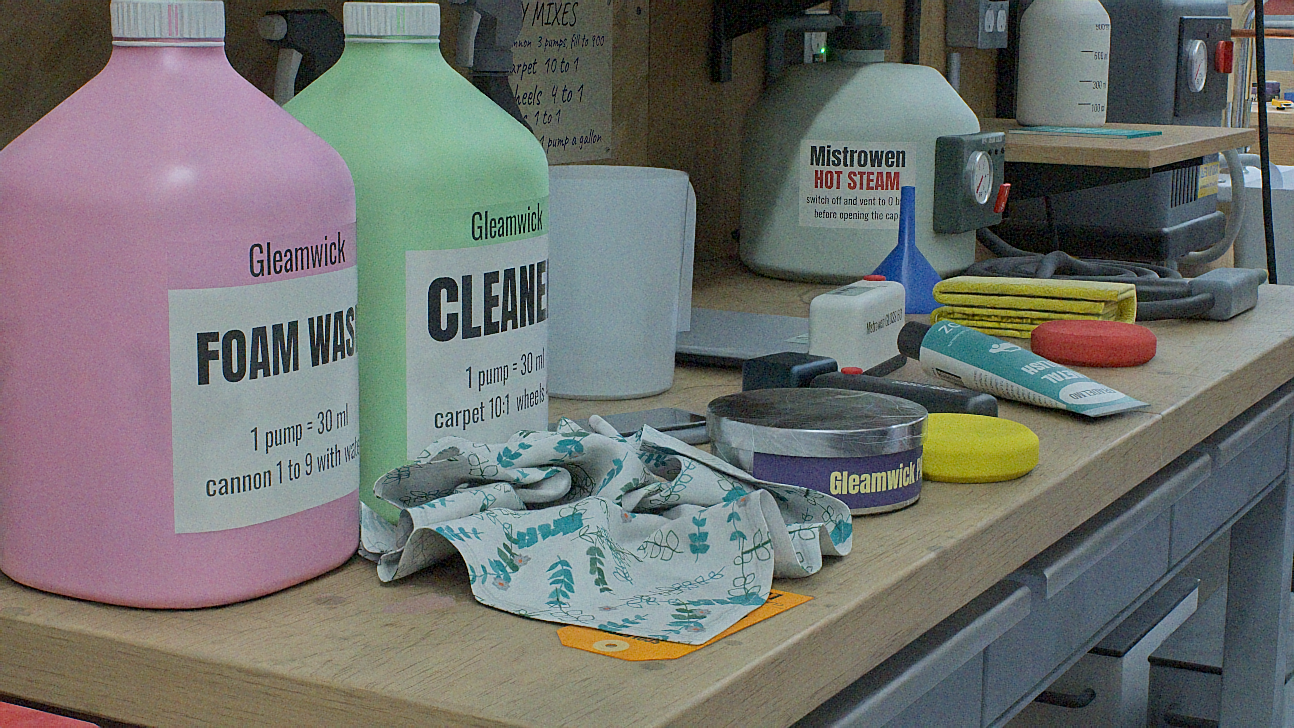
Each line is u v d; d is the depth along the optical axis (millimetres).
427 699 767
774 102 1941
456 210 991
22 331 872
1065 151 2095
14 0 1262
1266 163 2868
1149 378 1457
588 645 831
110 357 851
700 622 858
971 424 1172
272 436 878
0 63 1257
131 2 878
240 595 877
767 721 828
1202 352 1572
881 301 1430
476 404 1017
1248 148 3868
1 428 892
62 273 855
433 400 1000
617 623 855
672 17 1996
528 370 1054
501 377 1032
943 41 2630
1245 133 2405
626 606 879
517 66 1760
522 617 870
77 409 862
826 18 2028
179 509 858
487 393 1023
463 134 1003
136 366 848
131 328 846
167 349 846
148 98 867
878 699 969
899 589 944
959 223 1899
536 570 908
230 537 869
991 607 1111
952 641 1056
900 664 1012
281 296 874
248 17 1452
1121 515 1321
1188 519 1591
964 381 1379
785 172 1917
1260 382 1575
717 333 1515
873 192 1891
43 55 1287
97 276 847
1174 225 2751
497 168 1013
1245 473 1752
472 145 1003
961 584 1018
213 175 845
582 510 936
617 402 1342
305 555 906
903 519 1046
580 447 983
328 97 1016
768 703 828
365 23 1022
